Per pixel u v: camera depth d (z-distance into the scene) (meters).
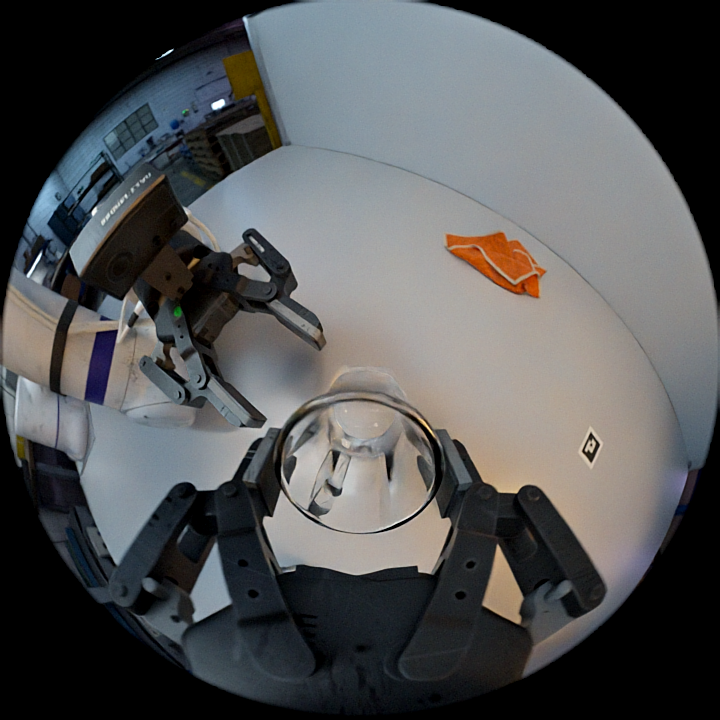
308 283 0.381
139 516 0.255
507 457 0.260
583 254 0.307
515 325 0.322
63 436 0.226
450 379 0.305
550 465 0.244
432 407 0.295
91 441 0.307
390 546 0.237
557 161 0.212
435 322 0.335
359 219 0.429
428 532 0.239
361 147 0.513
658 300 0.180
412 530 0.242
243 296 0.139
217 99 3.090
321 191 0.484
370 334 0.338
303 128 0.554
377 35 0.139
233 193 0.553
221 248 0.451
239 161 1.405
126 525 0.243
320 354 0.335
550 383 0.284
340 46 0.194
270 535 0.251
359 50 0.198
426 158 0.425
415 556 0.228
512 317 0.327
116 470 0.290
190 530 0.059
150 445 0.307
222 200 0.548
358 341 0.336
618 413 0.243
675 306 0.138
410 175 0.484
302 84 0.362
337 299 0.364
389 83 0.274
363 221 0.425
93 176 1.033
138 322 0.180
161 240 0.095
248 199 0.519
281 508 0.265
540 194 0.298
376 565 0.228
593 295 0.326
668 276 0.131
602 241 0.248
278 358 0.339
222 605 0.195
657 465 0.170
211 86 2.490
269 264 0.144
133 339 0.179
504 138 0.255
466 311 0.337
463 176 0.402
